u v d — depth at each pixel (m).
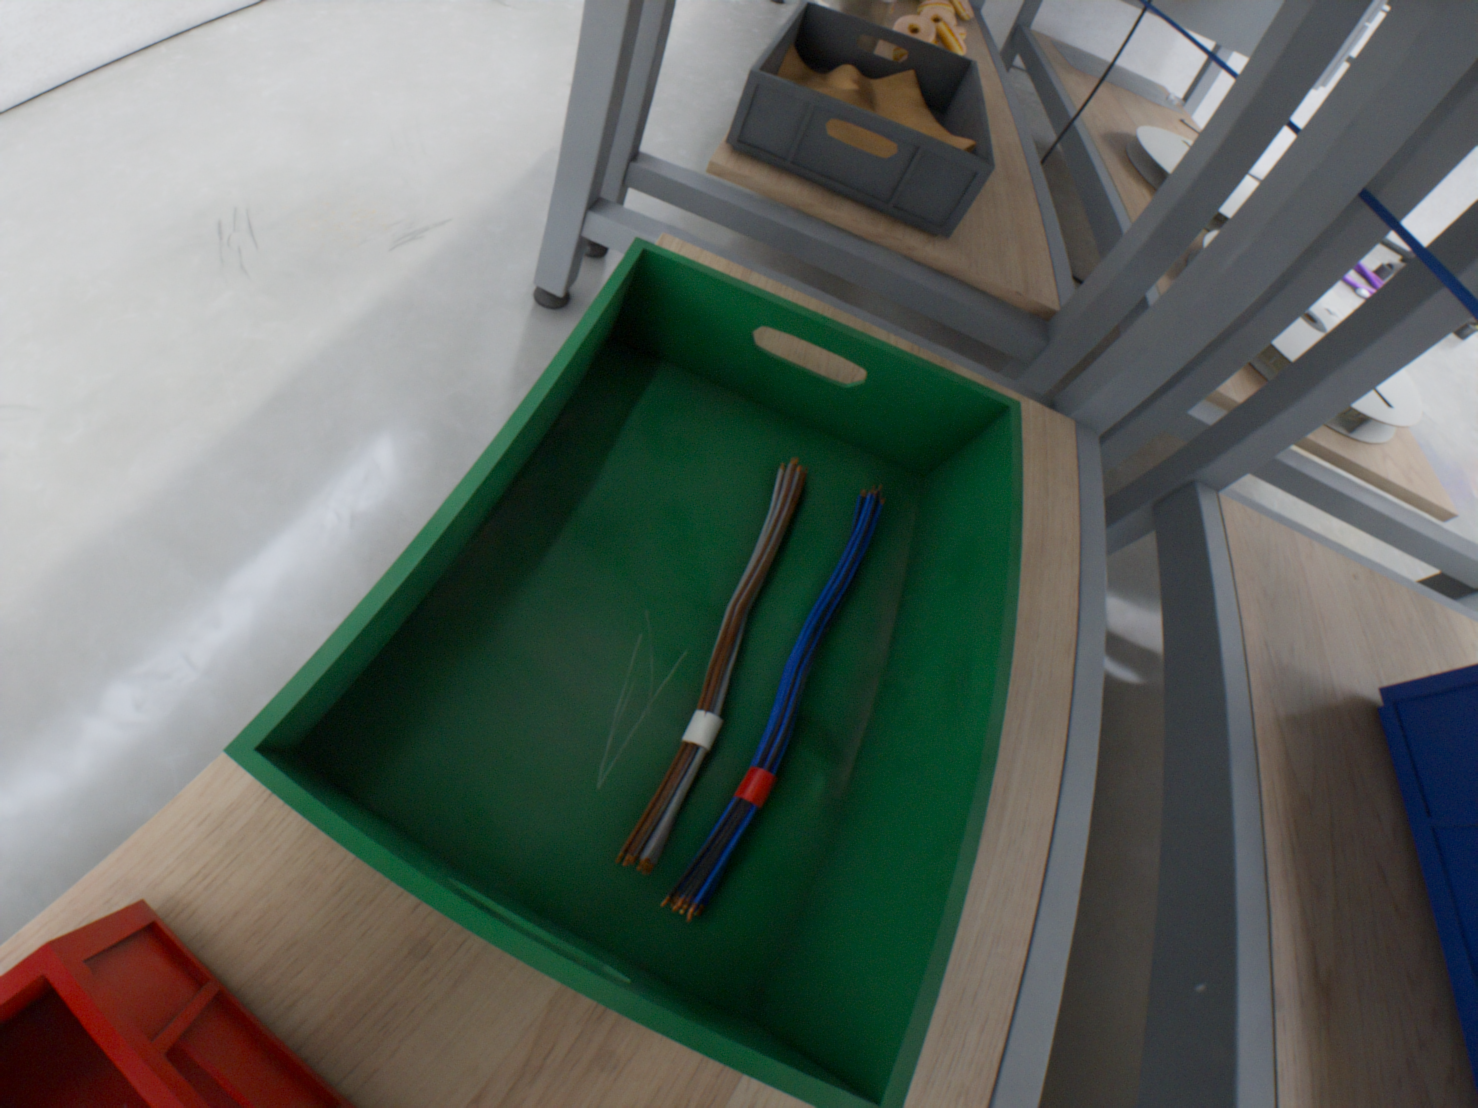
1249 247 0.237
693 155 1.069
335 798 0.204
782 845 0.196
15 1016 0.128
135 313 0.789
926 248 0.579
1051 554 0.301
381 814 0.232
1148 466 0.493
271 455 0.630
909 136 0.560
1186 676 0.215
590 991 0.113
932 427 0.338
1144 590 0.379
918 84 0.811
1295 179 0.204
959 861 0.120
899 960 0.104
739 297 0.392
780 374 0.402
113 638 0.466
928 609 0.261
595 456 0.404
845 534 0.337
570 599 0.326
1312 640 0.172
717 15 1.651
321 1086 0.119
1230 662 0.191
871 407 0.364
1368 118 0.153
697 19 1.615
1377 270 0.662
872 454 0.382
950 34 0.994
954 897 0.110
